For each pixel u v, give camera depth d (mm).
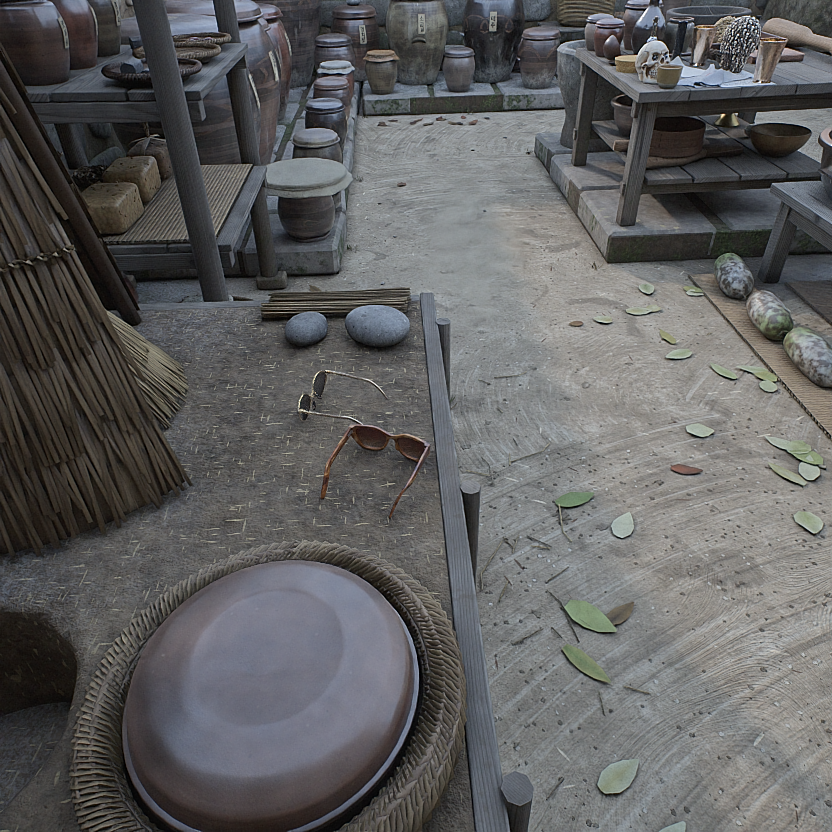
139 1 1326
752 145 2769
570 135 3422
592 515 1519
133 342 1230
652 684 1188
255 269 2539
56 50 1500
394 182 3459
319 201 2442
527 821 706
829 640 1255
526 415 1827
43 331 894
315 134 2817
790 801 1036
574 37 5162
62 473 953
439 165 3675
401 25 4536
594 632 1274
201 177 1548
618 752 1095
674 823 1012
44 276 887
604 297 2377
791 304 2299
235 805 623
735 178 2480
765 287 2406
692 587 1354
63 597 912
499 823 675
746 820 1015
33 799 708
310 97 4553
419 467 1055
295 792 628
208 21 2293
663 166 2566
